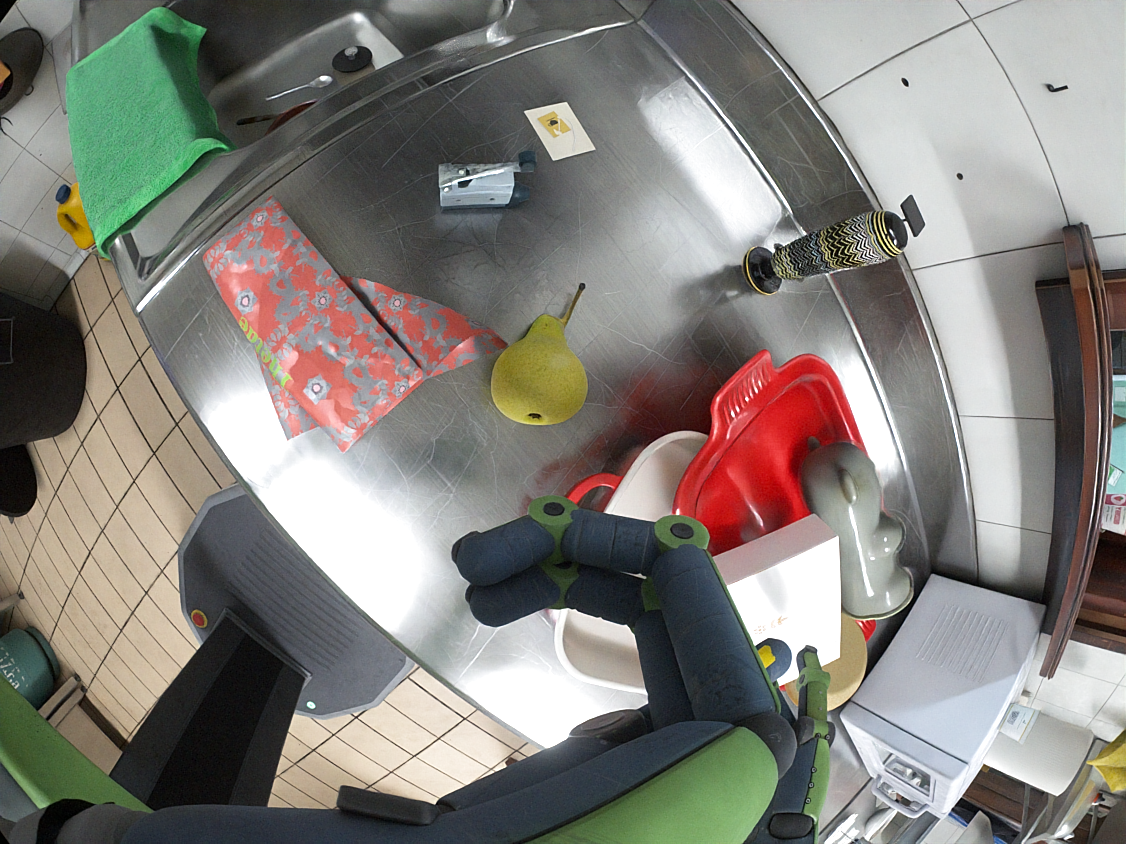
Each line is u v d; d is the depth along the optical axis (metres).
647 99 0.349
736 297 0.388
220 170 0.231
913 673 0.445
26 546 0.552
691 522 0.119
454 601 0.312
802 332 0.421
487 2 0.323
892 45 0.187
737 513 0.323
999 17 0.081
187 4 0.174
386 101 0.270
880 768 0.508
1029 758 0.245
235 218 0.238
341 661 0.799
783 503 0.340
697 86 0.367
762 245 0.399
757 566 0.258
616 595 0.117
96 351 0.717
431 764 1.121
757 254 0.389
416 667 1.107
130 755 0.220
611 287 0.344
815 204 0.380
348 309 0.257
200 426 0.241
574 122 0.322
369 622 0.291
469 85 0.292
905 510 0.522
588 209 0.334
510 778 0.067
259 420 0.258
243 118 0.406
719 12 0.271
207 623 0.683
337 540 0.281
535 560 0.113
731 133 0.384
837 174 0.330
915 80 0.197
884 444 0.488
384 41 0.465
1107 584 0.250
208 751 0.363
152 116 0.184
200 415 0.240
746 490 0.325
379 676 0.830
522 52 0.307
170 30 0.180
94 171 0.161
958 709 0.338
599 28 0.329
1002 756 0.301
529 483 0.328
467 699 0.318
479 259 0.307
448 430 0.306
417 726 1.107
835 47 0.232
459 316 0.281
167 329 0.224
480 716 1.176
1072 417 0.225
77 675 0.603
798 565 0.253
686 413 0.372
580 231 0.333
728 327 0.385
